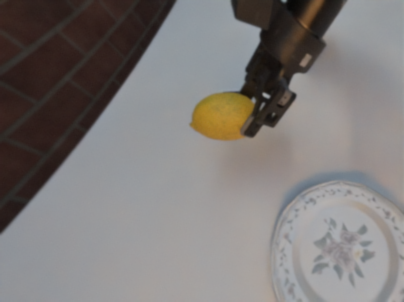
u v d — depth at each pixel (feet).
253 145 1.394
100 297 1.005
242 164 1.317
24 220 1.251
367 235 0.995
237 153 1.369
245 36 2.187
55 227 1.210
